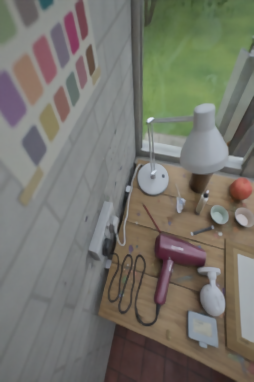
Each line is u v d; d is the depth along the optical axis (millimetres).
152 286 644
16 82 204
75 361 549
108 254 546
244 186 735
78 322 521
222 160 434
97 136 453
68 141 327
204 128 423
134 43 628
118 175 716
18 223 239
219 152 431
